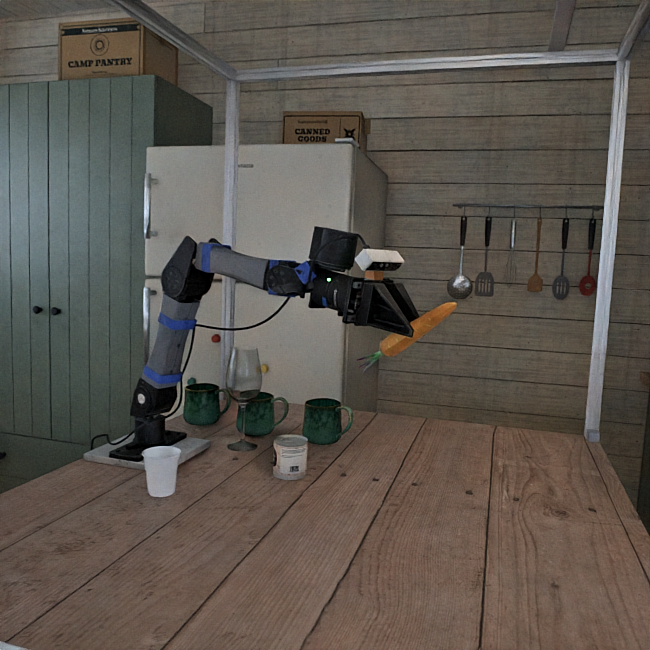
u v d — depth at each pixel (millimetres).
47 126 2407
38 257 2479
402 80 2503
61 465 2550
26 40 2974
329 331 1924
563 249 2339
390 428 1539
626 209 2322
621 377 2385
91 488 1062
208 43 2717
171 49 2580
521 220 2430
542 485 1167
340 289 948
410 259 2567
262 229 1951
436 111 2478
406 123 2516
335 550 870
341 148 1856
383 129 2544
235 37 2680
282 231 1934
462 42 2424
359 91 2555
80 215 2404
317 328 1933
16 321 2540
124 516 954
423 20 2456
